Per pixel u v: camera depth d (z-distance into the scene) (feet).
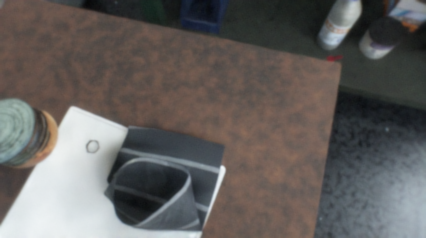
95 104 1.653
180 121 1.586
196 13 3.477
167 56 1.728
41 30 1.852
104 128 1.594
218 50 1.720
